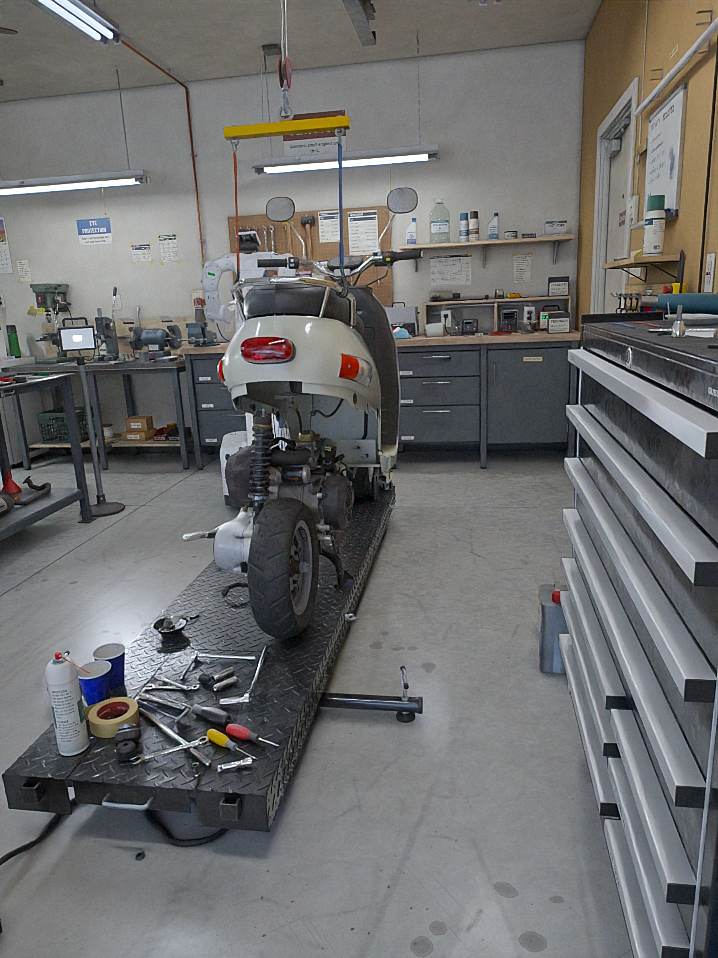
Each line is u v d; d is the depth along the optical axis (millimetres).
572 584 1507
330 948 1275
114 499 4389
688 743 774
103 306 5479
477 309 5011
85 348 3897
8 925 1355
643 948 887
